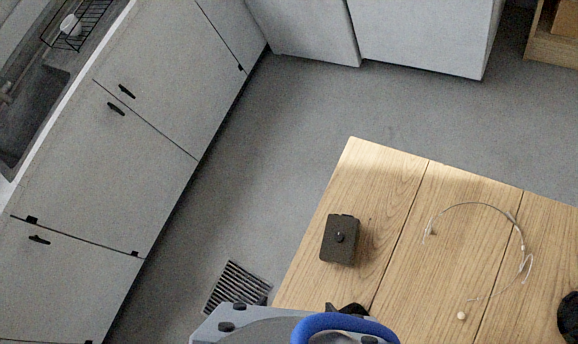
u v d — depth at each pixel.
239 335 0.086
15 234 1.178
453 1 1.181
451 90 1.615
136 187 1.601
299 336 0.073
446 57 1.454
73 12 1.518
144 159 1.592
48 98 1.506
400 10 1.352
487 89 1.547
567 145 1.317
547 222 0.484
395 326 0.512
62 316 1.441
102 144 1.389
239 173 1.899
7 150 1.406
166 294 1.770
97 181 1.419
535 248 0.478
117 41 1.305
